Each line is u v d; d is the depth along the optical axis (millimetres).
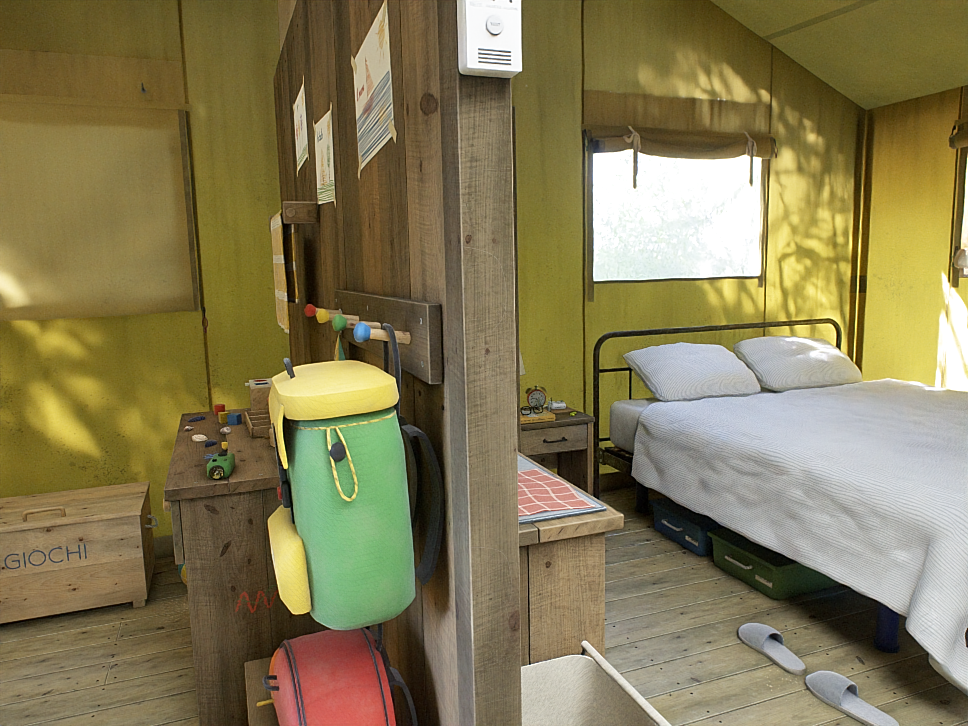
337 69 1565
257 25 2976
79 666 2264
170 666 2251
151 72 2856
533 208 3512
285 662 1102
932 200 3833
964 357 3730
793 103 3995
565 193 3563
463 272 854
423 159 989
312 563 939
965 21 3167
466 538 910
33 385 2846
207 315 3042
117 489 2852
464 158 837
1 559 2469
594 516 1361
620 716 1228
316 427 910
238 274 3067
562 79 3485
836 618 2458
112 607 2661
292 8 2686
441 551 1043
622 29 3574
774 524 2439
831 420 2864
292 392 908
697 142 3770
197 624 1735
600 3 3516
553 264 3587
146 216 2907
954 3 3080
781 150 4002
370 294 1316
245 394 3137
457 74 822
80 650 2360
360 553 932
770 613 2496
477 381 877
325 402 893
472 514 896
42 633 2478
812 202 4123
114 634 2459
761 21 3718
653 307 3829
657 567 2891
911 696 2017
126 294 2897
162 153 2880
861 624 2407
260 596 1781
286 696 1064
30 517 2547
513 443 905
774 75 3920
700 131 3786
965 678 1834
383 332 1025
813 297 4209
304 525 935
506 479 907
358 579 936
